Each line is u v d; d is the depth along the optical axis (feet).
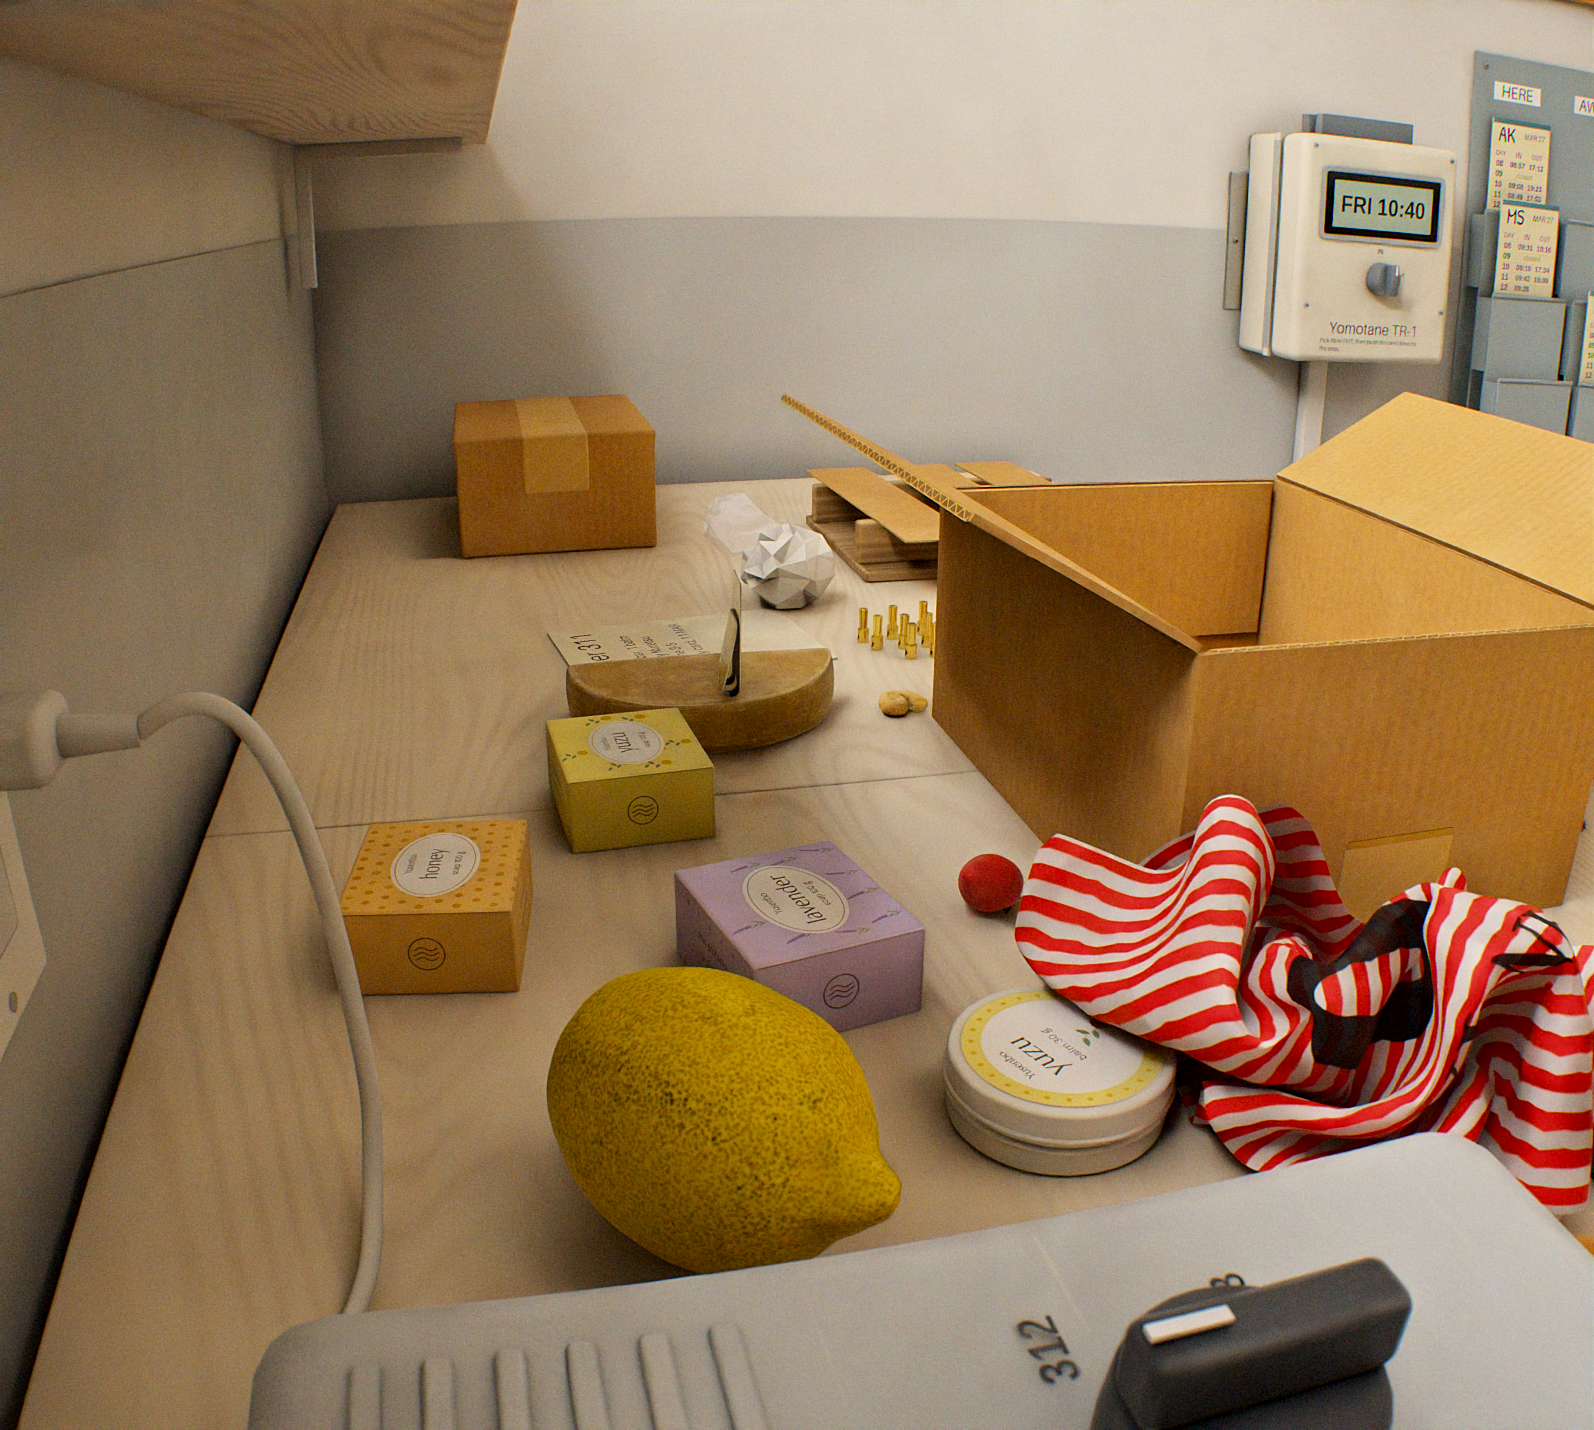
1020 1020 1.329
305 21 1.098
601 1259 1.122
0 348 1.209
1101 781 1.665
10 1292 1.013
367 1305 1.041
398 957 1.488
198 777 2.016
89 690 1.476
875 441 4.290
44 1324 1.076
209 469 2.242
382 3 1.034
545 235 3.852
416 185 3.727
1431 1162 0.619
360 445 3.950
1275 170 4.042
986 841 1.877
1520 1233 0.564
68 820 1.361
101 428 1.574
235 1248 1.109
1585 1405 0.464
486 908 1.480
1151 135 4.121
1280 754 1.464
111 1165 1.201
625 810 1.837
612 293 3.955
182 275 2.054
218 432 2.334
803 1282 0.565
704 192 3.911
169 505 1.932
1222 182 4.224
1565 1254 0.549
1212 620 2.342
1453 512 1.904
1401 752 1.504
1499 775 1.553
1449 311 4.558
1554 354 4.528
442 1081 1.358
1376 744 1.491
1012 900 1.650
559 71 3.697
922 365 4.234
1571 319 4.496
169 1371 0.967
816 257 4.043
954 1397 0.501
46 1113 1.181
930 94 3.939
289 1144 1.251
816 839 1.885
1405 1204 0.592
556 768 1.917
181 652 1.963
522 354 3.962
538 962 1.580
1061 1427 0.484
